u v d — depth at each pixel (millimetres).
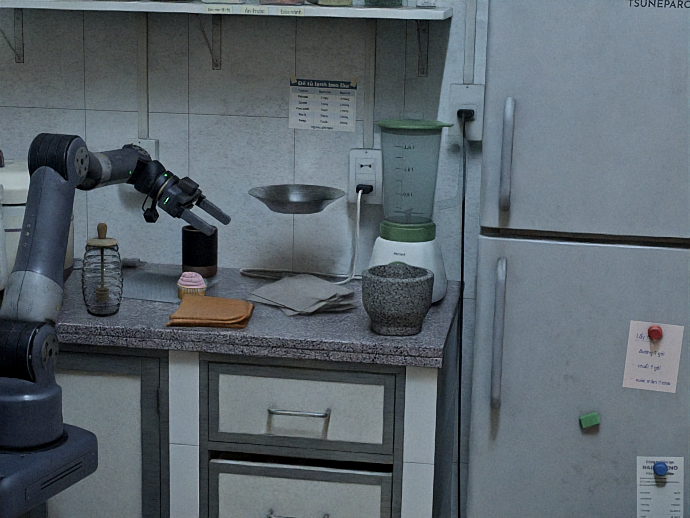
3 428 2431
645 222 2350
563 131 2340
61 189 2507
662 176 2329
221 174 3154
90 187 2661
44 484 2394
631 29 2286
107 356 2709
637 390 2414
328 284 2909
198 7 2852
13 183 2778
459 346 3012
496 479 2499
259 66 3086
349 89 3064
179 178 3172
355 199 3077
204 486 2733
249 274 3112
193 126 3141
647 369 2403
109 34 3127
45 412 2447
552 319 2412
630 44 2292
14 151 3224
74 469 2477
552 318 2412
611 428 2436
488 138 2375
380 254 2855
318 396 2654
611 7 2284
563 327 2412
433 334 2661
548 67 2324
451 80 3023
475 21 2975
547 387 2440
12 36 3166
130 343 2669
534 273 2403
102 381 2731
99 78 3153
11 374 2432
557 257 2388
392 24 3018
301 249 3160
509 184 2337
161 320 2720
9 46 3172
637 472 2445
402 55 3029
